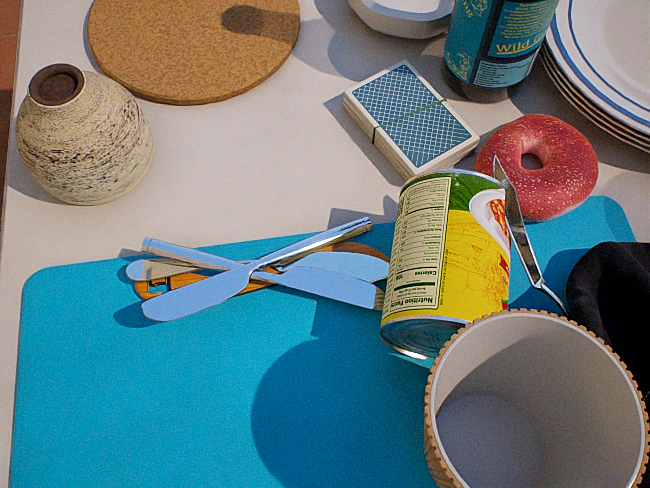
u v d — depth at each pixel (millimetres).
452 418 402
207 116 518
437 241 381
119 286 446
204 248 459
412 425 404
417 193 408
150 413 406
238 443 398
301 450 396
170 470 391
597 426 332
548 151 479
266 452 396
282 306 439
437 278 369
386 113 495
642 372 410
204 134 510
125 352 424
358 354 424
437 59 546
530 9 435
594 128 514
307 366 420
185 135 509
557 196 450
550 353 342
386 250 459
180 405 409
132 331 431
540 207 450
